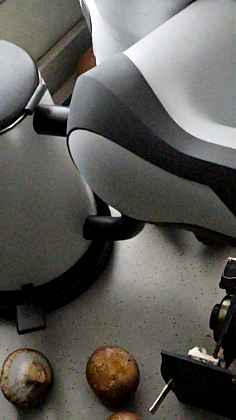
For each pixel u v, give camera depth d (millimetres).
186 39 341
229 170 282
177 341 594
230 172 282
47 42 779
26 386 556
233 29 341
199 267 638
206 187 299
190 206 317
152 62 335
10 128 484
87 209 611
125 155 325
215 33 340
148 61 336
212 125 306
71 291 618
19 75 502
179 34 345
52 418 563
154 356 587
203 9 355
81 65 773
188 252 650
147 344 595
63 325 616
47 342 607
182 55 335
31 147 508
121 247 663
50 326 617
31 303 587
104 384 548
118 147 326
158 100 320
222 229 315
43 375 556
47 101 522
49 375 572
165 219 345
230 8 349
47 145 524
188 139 303
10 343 611
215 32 341
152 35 357
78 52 821
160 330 602
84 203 603
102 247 640
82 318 619
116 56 351
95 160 340
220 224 311
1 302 617
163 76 328
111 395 547
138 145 317
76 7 799
